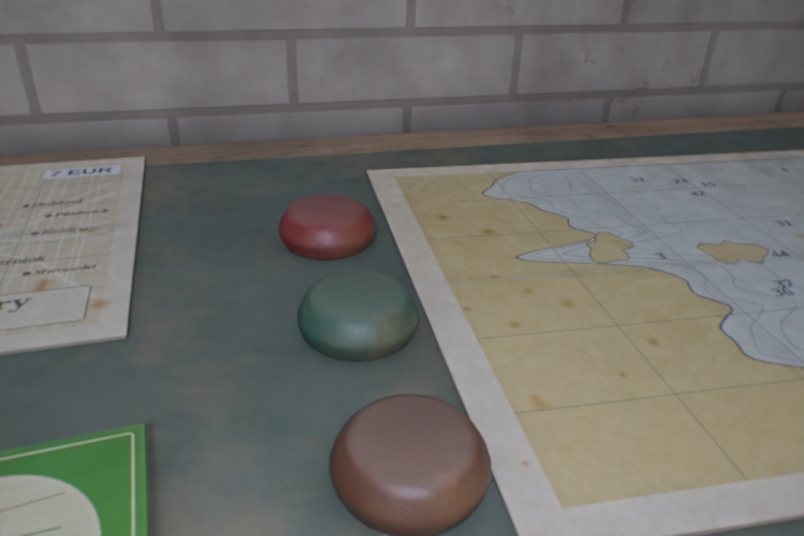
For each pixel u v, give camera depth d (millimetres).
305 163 636
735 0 763
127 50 631
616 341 392
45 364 363
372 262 472
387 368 369
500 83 742
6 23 596
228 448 313
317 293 386
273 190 578
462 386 352
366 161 645
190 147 667
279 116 699
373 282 397
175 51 642
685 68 791
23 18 597
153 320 402
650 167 644
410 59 703
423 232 508
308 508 284
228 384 353
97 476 285
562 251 488
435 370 368
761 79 826
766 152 692
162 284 438
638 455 312
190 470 301
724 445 320
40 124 645
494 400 343
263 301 424
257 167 623
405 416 297
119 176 586
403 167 634
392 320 370
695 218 545
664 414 338
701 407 343
